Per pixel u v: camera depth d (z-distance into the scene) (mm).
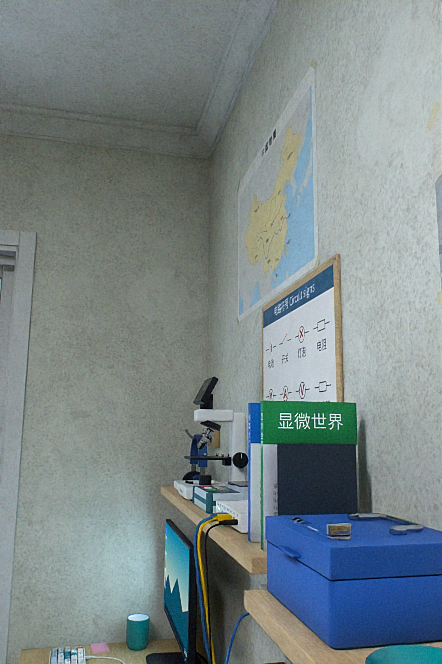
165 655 1711
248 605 676
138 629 1785
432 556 539
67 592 1858
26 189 2049
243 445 1425
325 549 527
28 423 1917
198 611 1942
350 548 522
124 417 1994
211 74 1835
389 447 794
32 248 2006
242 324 1622
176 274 2126
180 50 1721
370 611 516
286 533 631
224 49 1704
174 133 2153
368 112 908
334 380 968
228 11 1559
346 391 937
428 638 525
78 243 2059
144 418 2009
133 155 2165
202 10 1556
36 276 2005
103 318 2035
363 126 923
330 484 790
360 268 908
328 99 1074
